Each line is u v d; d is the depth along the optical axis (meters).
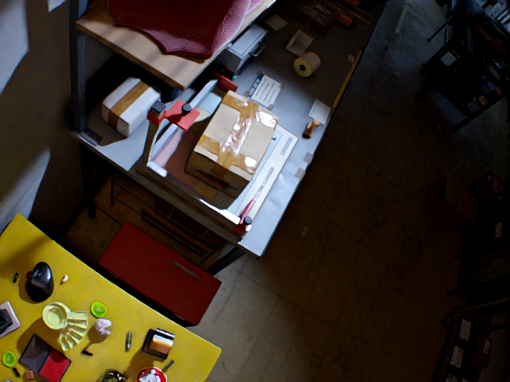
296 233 2.244
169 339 1.014
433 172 2.952
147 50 0.702
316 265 2.209
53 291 0.997
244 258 2.066
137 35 0.708
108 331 0.990
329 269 2.230
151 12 0.729
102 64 1.080
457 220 2.757
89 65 1.001
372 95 3.025
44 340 0.926
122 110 1.086
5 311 0.877
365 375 2.034
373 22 1.982
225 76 1.330
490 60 2.694
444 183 2.811
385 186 2.665
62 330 0.908
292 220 2.268
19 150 0.890
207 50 0.732
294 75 1.533
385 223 2.531
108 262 1.287
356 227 2.424
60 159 1.217
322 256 2.248
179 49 0.720
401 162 2.834
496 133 3.749
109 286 1.073
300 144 1.396
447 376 2.058
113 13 0.701
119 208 1.775
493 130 3.741
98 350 0.981
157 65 0.696
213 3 0.730
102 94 1.147
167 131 1.146
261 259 2.099
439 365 2.249
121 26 0.703
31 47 0.668
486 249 2.488
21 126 0.831
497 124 3.855
